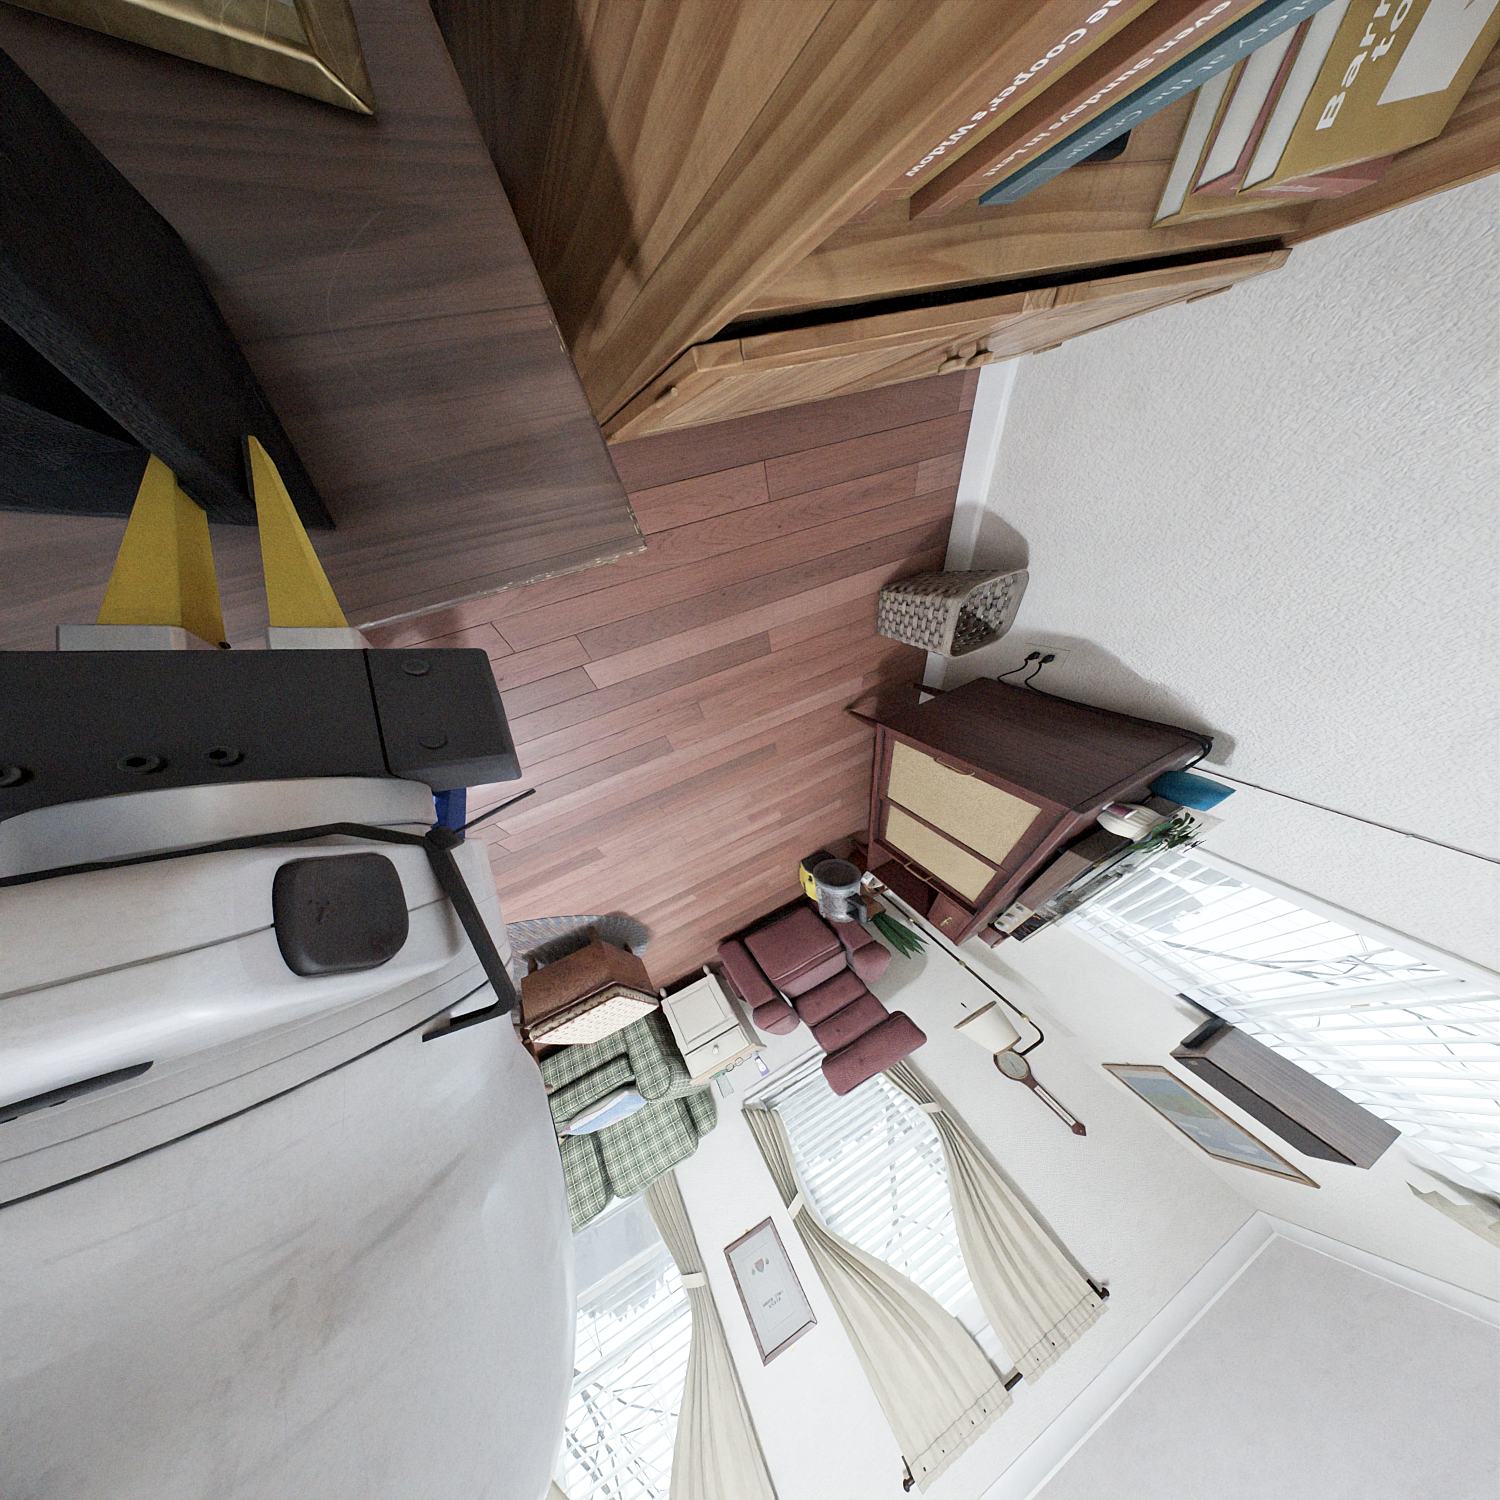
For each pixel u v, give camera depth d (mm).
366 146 137
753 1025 2812
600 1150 2215
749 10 161
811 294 308
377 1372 56
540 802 1075
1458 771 642
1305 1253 1589
